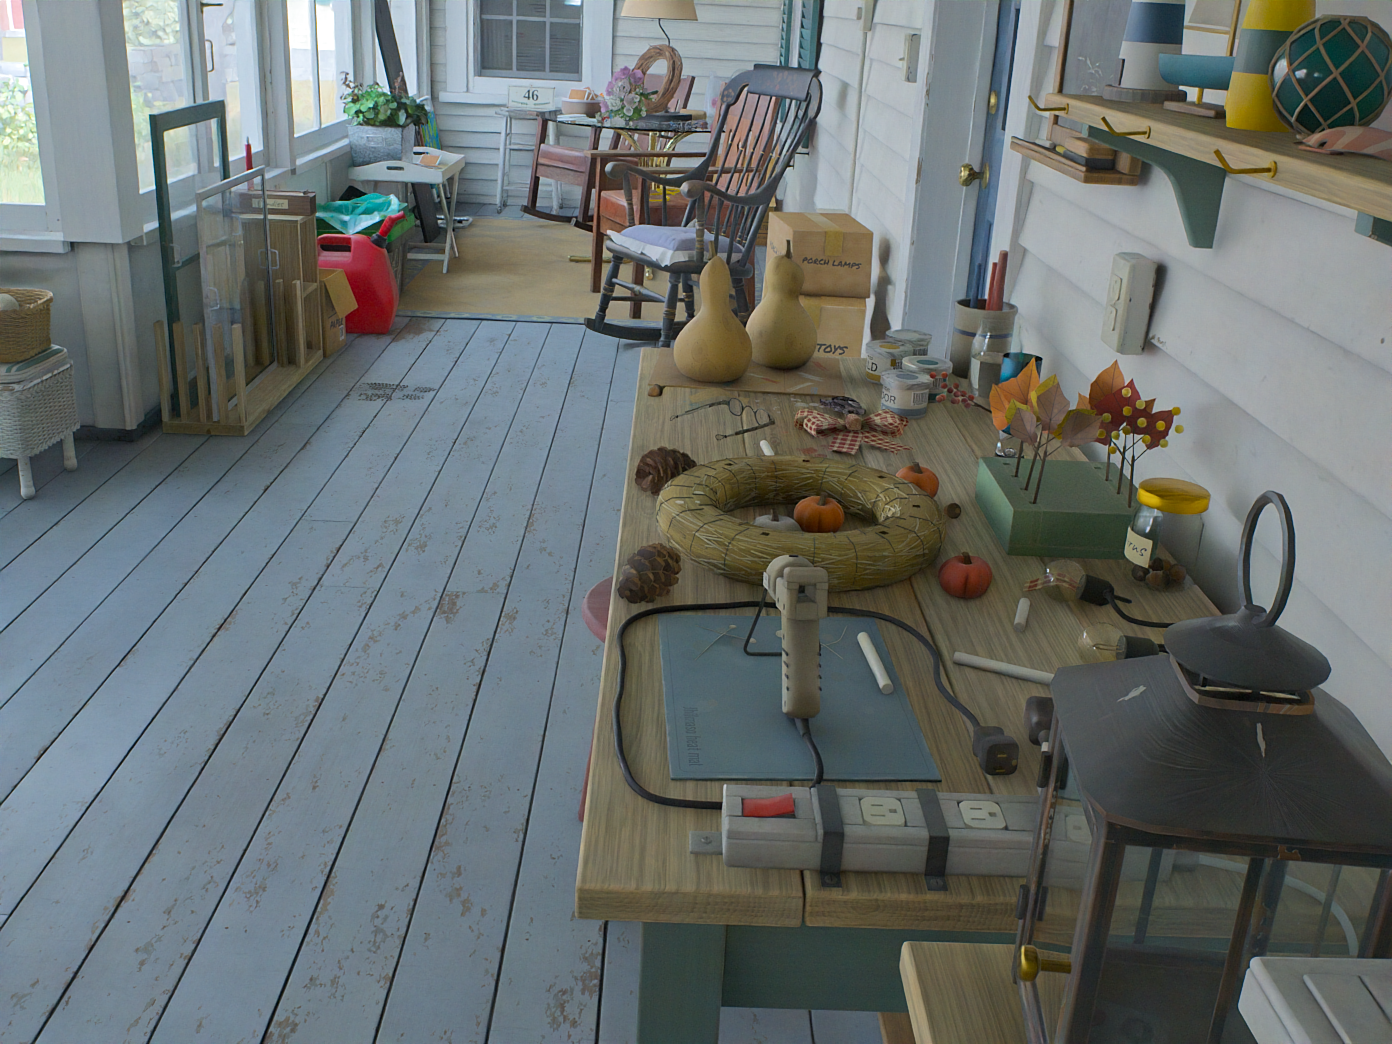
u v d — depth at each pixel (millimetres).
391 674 2754
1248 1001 436
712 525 1391
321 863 2154
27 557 3207
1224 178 1461
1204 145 1056
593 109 6580
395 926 2019
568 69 8498
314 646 2853
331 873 2139
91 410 4000
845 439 1832
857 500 1548
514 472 3936
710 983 991
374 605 3054
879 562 1358
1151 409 1515
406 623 2976
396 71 7083
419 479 3843
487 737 2542
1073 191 2043
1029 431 1484
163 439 4061
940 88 3226
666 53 6487
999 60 3142
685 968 986
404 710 2621
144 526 3422
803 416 1946
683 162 8677
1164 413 1475
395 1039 1802
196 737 2490
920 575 1421
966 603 1360
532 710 2645
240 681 2696
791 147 4975
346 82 6609
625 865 924
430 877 2134
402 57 7908
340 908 2052
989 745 1044
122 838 2189
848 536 1378
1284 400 1321
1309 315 1267
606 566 3327
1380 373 1160
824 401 1972
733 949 1005
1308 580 1246
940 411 2004
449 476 3878
